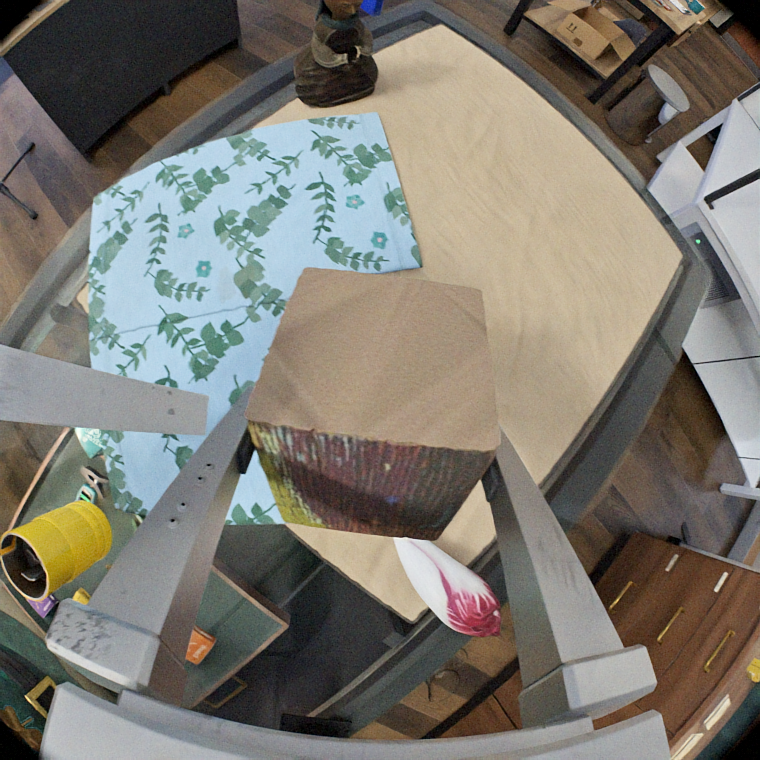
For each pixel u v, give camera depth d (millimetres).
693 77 1865
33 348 317
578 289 375
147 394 68
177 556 65
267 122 333
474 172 364
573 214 381
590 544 1403
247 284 320
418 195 353
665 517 1481
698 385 1549
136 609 52
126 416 65
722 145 797
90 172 1157
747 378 1345
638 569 1155
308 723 304
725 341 1318
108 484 511
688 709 539
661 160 1576
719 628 672
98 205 299
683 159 1360
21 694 186
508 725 994
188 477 85
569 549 81
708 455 1549
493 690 1253
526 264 366
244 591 514
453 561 311
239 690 507
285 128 331
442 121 362
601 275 382
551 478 401
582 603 67
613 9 1765
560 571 75
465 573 304
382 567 330
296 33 1320
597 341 376
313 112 341
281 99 368
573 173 386
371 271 337
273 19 1307
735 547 1565
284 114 336
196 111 1238
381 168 343
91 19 575
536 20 1309
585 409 369
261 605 516
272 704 427
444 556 310
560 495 371
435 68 367
